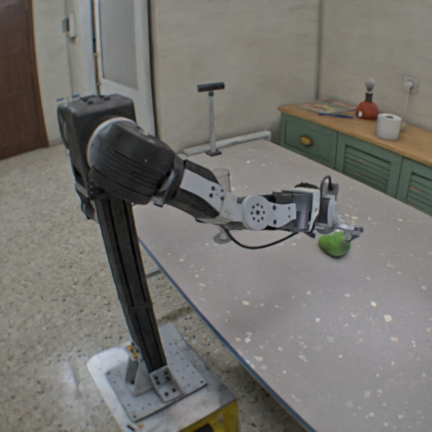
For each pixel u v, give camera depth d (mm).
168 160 503
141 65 1763
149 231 1153
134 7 1659
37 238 2377
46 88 3828
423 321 804
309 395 646
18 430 1100
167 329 1128
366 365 704
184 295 918
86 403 1297
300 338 780
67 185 3145
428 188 1495
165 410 861
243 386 1445
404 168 1562
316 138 1982
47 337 1598
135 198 486
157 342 862
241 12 1836
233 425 977
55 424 1173
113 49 2154
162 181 546
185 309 1855
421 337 760
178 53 1735
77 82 3677
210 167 1598
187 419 841
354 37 2011
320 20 2171
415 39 1692
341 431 569
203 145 2002
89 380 1408
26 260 2143
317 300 887
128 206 677
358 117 1965
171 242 1102
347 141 1797
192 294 904
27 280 1969
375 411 601
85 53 3166
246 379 1479
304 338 780
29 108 3791
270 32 1999
